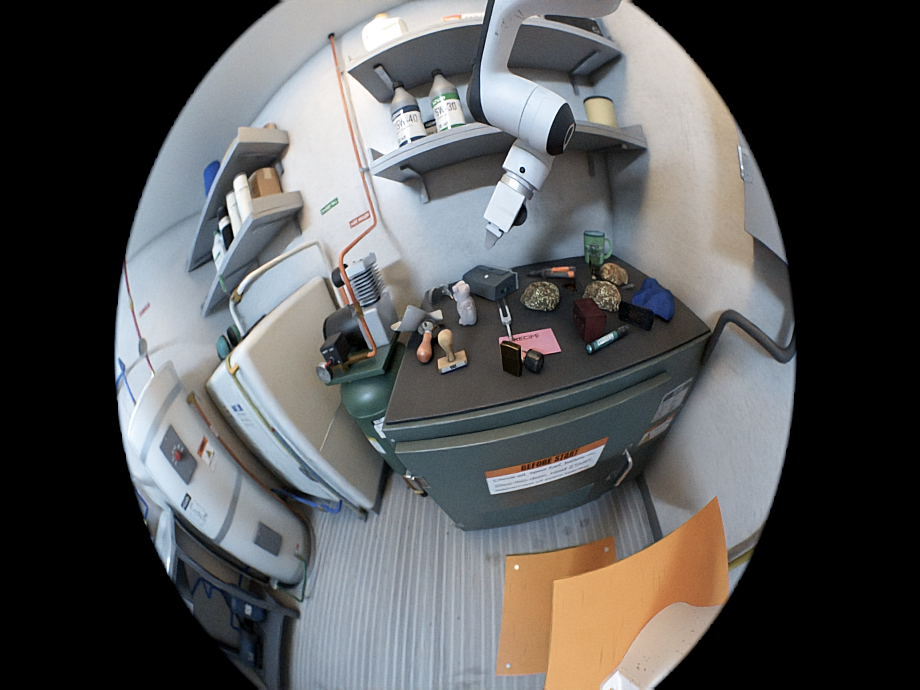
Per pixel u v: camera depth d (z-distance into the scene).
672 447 0.408
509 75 0.144
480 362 0.415
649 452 0.484
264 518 0.536
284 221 0.619
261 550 0.420
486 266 0.694
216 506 0.273
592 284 0.453
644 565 0.100
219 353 0.392
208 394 0.519
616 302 0.391
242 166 0.301
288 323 0.569
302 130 0.431
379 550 0.780
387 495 1.025
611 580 0.115
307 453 0.585
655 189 0.316
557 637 0.091
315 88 0.323
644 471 0.579
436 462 0.370
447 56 0.279
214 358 0.648
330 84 0.336
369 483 0.878
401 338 1.004
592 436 0.334
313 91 0.329
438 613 0.518
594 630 0.076
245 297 0.839
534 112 0.162
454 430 0.352
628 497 0.607
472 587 0.591
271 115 0.312
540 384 0.328
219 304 0.695
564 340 0.387
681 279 0.328
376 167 0.390
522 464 0.374
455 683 0.232
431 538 0.804
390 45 0.182
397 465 0.824
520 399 0.323
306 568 0.636
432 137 0.357
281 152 0.458
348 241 0.747
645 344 0.296
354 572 0.680
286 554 0.556
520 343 0.418
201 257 0.436
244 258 0.562
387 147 0.554
